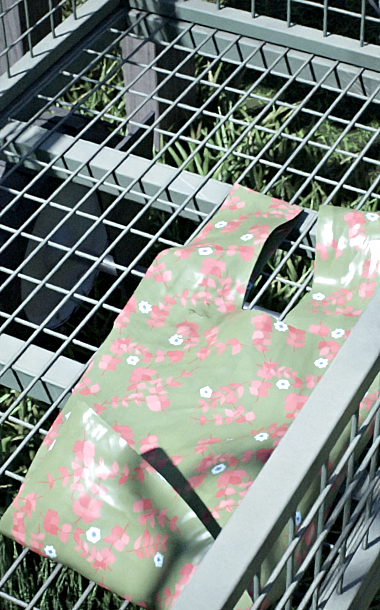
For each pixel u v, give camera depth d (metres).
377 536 0.778
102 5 1.220
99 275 1.348
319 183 1.507
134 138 1.157
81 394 0.889
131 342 0.919
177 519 0.726
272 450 0.791
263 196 1.030
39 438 1.238
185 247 0.975
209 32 1.220
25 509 0.782
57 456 0.776
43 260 1.259
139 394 0.883
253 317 0.907
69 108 1.592
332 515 0.665
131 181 1.068
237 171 1.513
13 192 1.055
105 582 0.755
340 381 0.600
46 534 0.773
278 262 1.383
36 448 1.240
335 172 1.486
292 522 0.602
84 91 1.636
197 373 0.886
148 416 0.869
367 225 0.955
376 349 0.614
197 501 0.774
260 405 0.861
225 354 0.890
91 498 0.759
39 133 1.111
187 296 0.951
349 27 1.840
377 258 0.948
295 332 0.906
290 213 1.011
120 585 0.748
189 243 1.001
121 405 0.878
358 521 0.812
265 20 1.198
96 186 1.054
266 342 0.895
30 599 1.111
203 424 0.857
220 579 0.524
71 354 1.267
